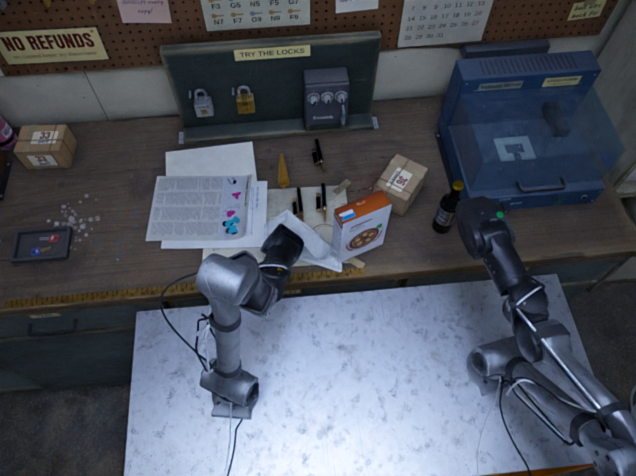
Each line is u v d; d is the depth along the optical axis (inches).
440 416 45.22
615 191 58.20
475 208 41.38
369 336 48.82
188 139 60.83
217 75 55.46
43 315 53.44
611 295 91.06
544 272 57.72
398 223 56.00
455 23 55.32
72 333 58.90
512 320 37.33
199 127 61.76
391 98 65.43
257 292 38.40
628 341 86.89
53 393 82.30
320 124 60.70
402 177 55.09
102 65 55.38
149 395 46.03
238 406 44.62
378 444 44.06
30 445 78.44
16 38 51.32
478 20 55.29
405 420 45.04
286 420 45.01
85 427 79.76
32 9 48.94
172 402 45.74
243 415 44.15
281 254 45.50
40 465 77.06
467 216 40.85
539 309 36.54
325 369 47.24
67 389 77.85
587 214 56.66
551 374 47.09
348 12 52.88
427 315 49.88
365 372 47.12
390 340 48.63
